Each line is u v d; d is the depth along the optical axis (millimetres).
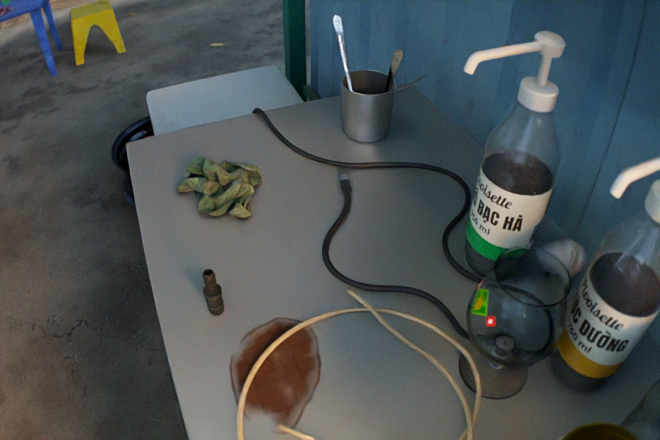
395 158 778
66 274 1676
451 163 770
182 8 3439
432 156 782
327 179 742
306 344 545
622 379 498
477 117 964
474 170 758
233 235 662
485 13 845
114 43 2891
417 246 647
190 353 536
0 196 1983
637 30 572
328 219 683
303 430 475
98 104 2492
